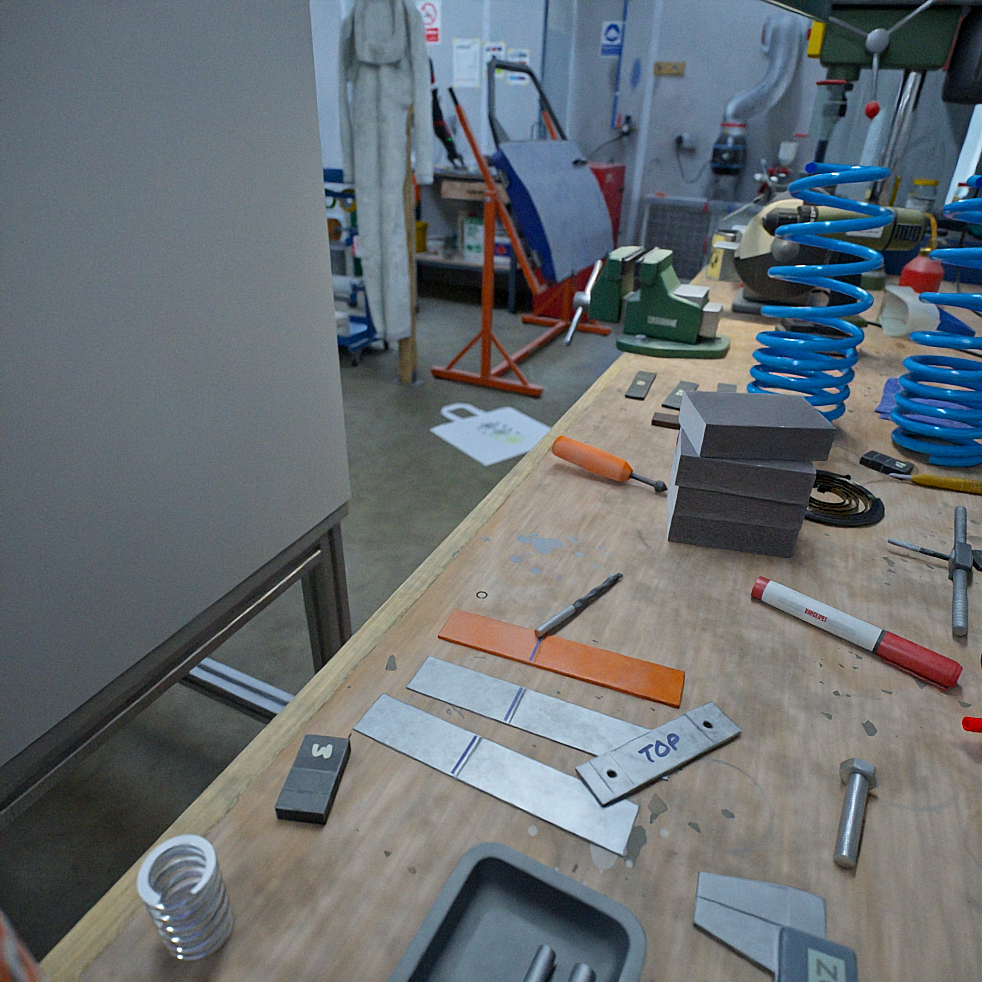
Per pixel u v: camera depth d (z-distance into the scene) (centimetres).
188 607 70.5
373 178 278.1
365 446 270.6
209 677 128.1
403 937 27.4
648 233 447.6
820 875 30.2
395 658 41.8
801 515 50.7
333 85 510.9
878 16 128.1
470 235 455.1
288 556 85.8
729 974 26.4
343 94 263.3
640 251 102.8
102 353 54.5
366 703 38.5
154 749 138.9
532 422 295.5
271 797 32.9
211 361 65.5
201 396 65.4
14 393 48.6
